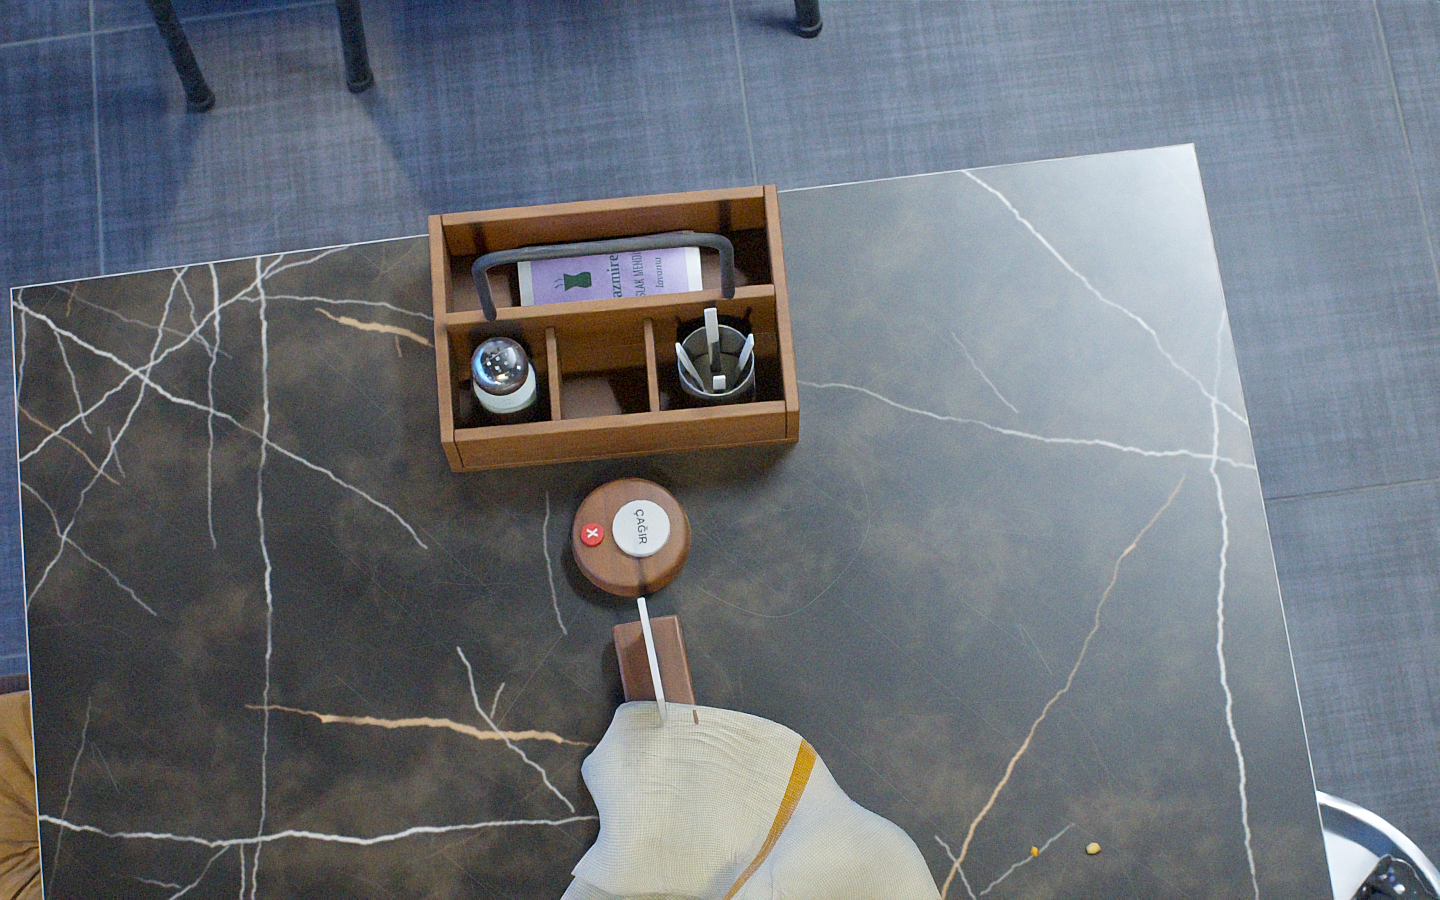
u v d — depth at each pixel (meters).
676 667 1.625
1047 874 1.607
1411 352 2.487
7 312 2.515
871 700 1.640
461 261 1.720
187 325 1.717
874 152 2.553
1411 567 2.426
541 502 1.680
